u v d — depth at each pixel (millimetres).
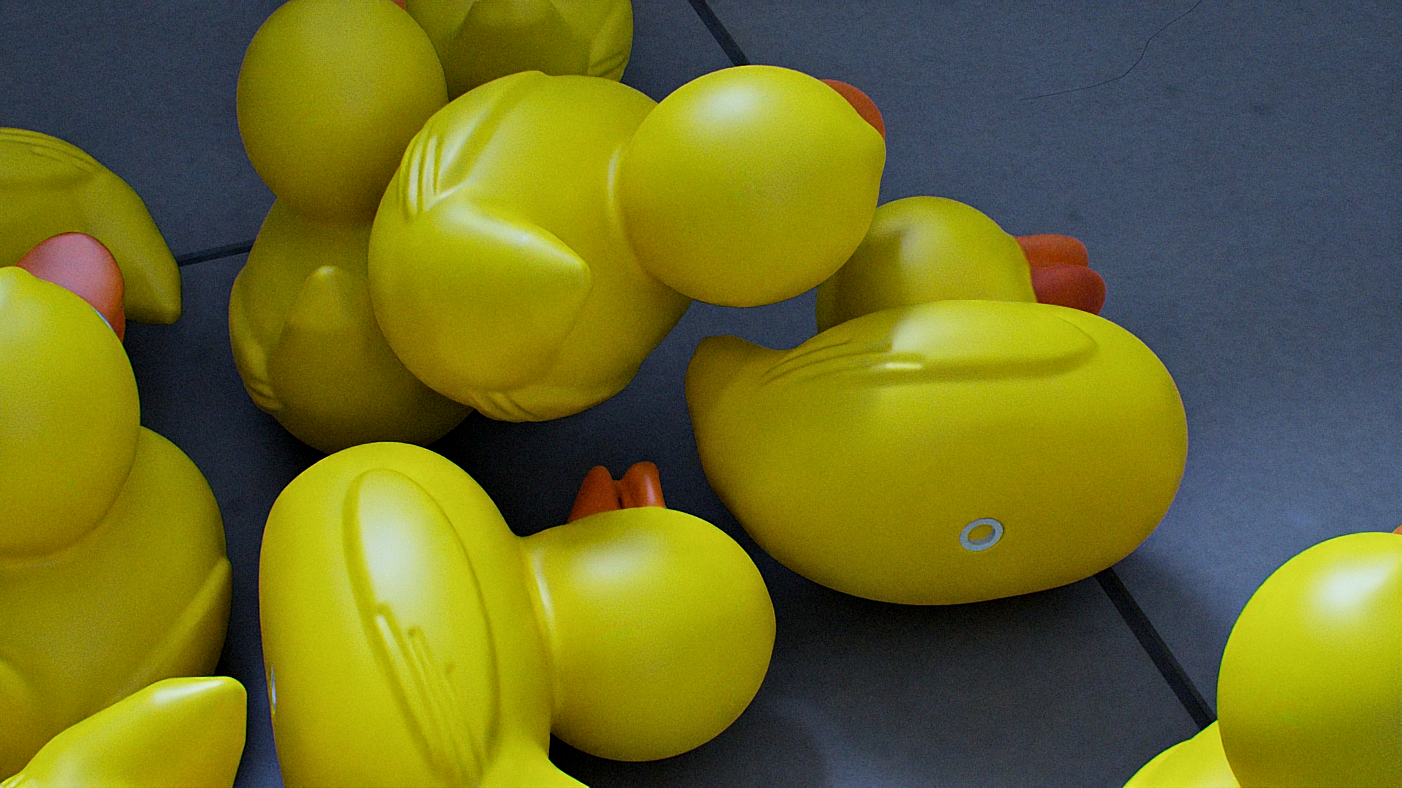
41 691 348
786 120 374
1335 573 302
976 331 381
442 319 368
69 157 447
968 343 379
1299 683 297
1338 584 300
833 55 577
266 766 387
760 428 385
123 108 559
